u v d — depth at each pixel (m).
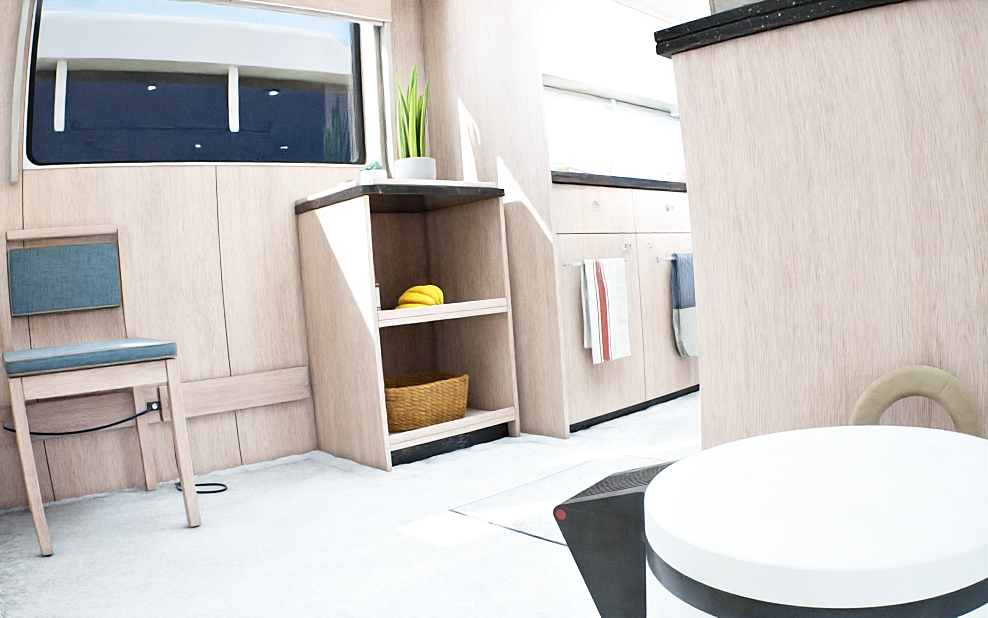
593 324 2.320
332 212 2.137
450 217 2.544
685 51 0.905
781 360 0.845
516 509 1.638
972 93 0.612
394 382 2.444
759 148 0.840
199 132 4.180
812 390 0.813
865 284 0.749
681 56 0.910
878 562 0.257
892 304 0.724
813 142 0.781
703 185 0.911
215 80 4.343
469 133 2.515
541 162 2.261
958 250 0.653
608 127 3.444
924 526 0.270
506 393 2.400
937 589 0.246
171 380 1.559
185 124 4.121
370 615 1.113
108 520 1.614
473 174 2.519
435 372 2.518
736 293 0.889
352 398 2.143
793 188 0.810
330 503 1.773
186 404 2.034
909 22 0.656
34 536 1.448
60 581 1.192
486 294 2.433
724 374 0.913
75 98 3.637
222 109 4.306
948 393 0.645
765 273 0.853
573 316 2.340
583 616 1.060
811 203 0.794
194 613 1.104
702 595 0.317
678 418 2.455
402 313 2.079
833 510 0.311
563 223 2.316
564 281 2.314
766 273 0.852
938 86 0.644
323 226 2.188
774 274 0.843
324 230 2.185
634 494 0.426
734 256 0.886
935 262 0.677
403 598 1.180
